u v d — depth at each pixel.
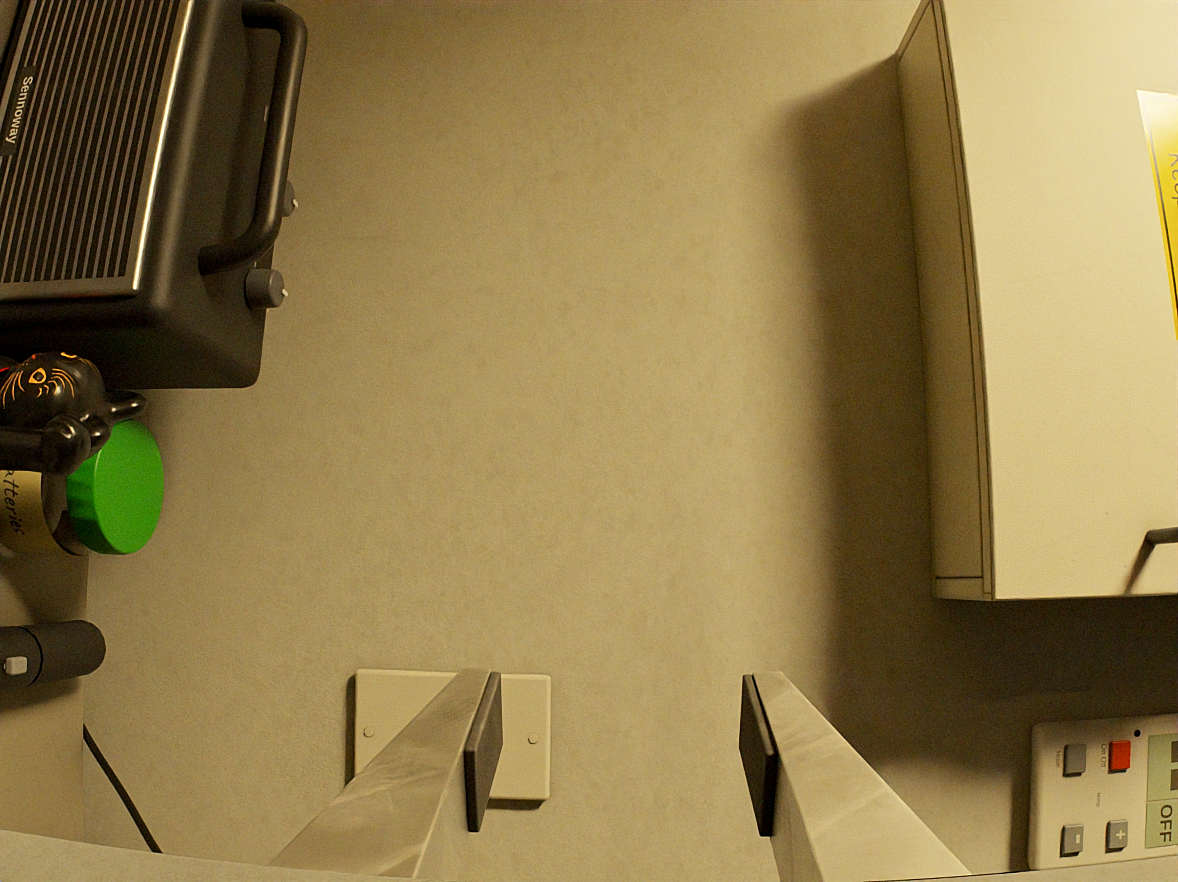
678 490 0.520
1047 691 0.492
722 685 0.502
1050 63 0.454
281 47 0.407
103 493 0.400
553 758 0.499
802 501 0.516
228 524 0.528
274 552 0.524
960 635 0.500
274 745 0.506
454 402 0.533
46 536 0.400
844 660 0.501
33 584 0.440
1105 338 0.429
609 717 0.502
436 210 0.553
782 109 0.555
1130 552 0.412
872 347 0.528
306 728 0.507
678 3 0.570
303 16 0.580
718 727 0.498
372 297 0.546
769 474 0.519
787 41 0.562
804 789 0.128
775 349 0.531
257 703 0.510
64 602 0.468
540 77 0.565
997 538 0.416
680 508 0.518
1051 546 0.414
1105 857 0.458
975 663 0.497
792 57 0.560
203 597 0.521
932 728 0.493
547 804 0.495
